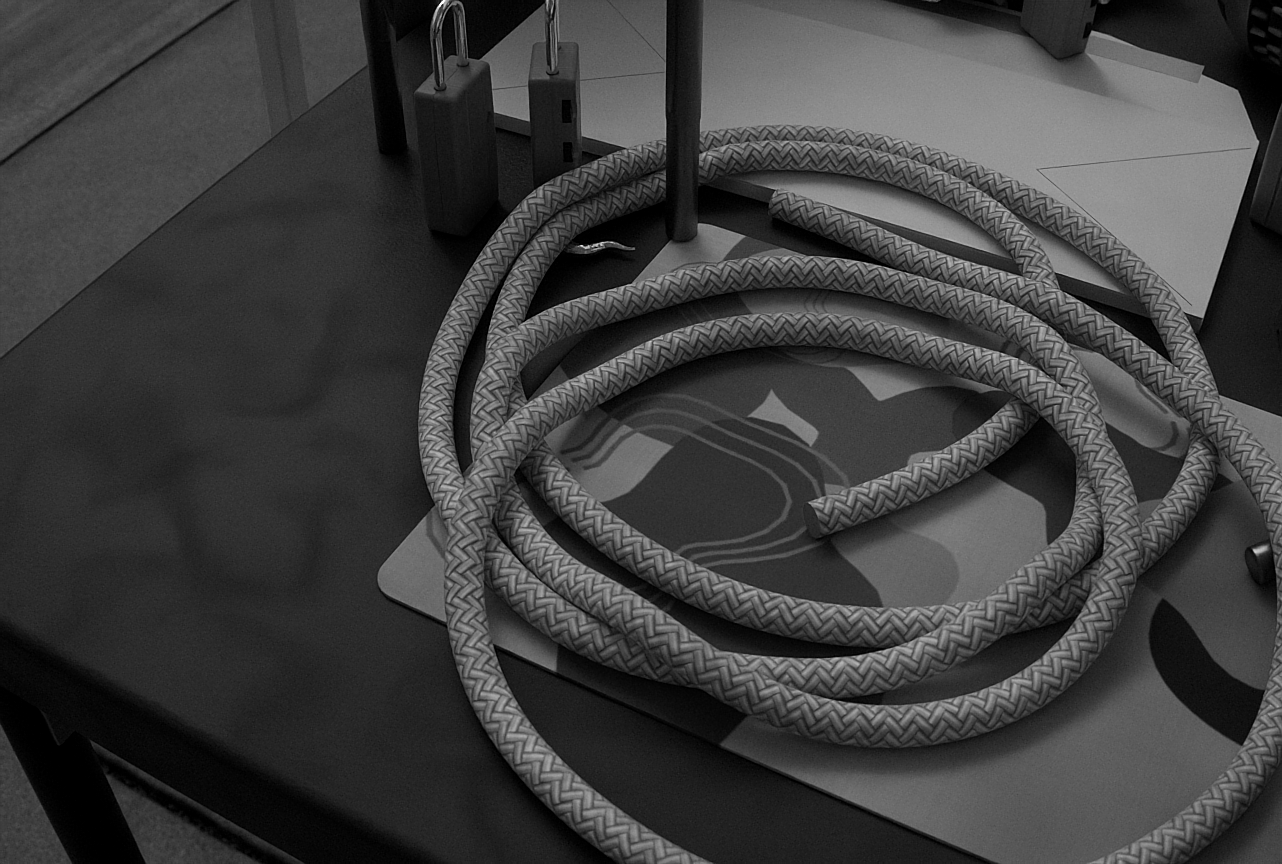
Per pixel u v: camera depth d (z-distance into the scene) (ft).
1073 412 1.169
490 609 1.107
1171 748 1.013
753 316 1.298
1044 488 1.192
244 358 1.311
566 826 0.980
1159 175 1.481
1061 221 1.386
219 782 1.087
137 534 1.163
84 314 1.357
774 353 1.308
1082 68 1.654
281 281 1.388
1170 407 1.260
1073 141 1.523
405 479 1.206
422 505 1.186
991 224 1.387
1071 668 1.029
